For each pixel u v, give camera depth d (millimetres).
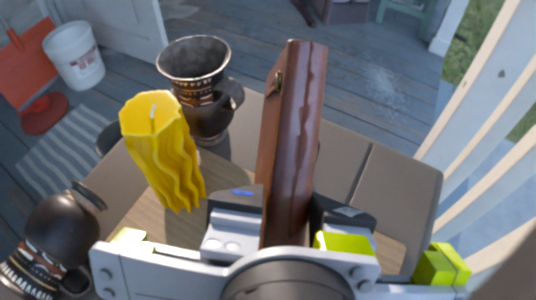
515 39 419
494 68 481
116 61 1437
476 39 2336
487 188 363
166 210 361
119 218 356
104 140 711
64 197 289
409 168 409
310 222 169
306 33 1586
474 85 531
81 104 1234
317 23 1656
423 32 1593
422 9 1874
